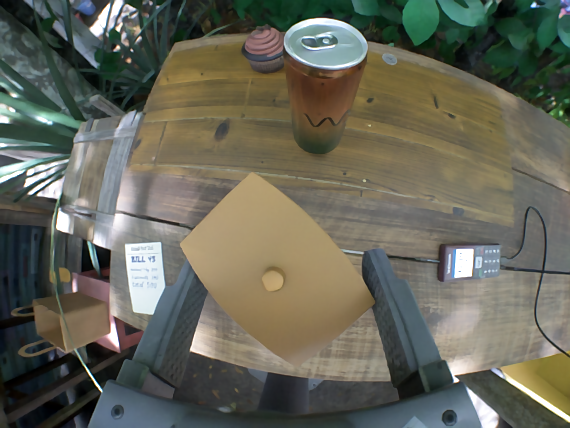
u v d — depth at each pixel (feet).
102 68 2.520
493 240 0.709
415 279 0.742
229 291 0.336
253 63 0.810
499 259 0.654
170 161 0.878
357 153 0.803
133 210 0.882
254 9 2.602
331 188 0.802
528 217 0.686
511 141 0.727
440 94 0.787
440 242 0.742
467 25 1.075
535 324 0.619
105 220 1.590
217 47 0.923
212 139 0.866
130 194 0.892
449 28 1.646
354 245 0.778
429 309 0.722
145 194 0.881
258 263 0.336
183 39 3.007
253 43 0.709
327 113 0.507
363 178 0.793
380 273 0.322
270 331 0.327
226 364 3.263
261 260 0.336
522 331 0.631
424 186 0.766
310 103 0.476
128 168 0.907
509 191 0.711
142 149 0.904
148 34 4.039
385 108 0.808
